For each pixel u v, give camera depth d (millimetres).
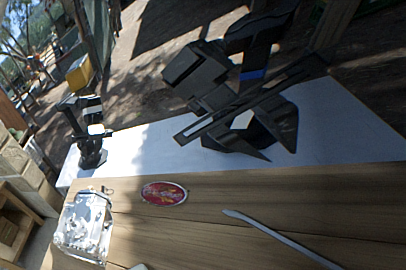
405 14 992
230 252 341
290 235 308
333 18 934
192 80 247
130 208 534
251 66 414
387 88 847
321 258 265
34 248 1649
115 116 2243
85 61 2959
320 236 288
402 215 256
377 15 1079
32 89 6277
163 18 3432
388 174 285
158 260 406
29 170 1244
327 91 503
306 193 328
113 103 2498
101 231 463
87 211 478
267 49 372
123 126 1997
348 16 912
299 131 485
